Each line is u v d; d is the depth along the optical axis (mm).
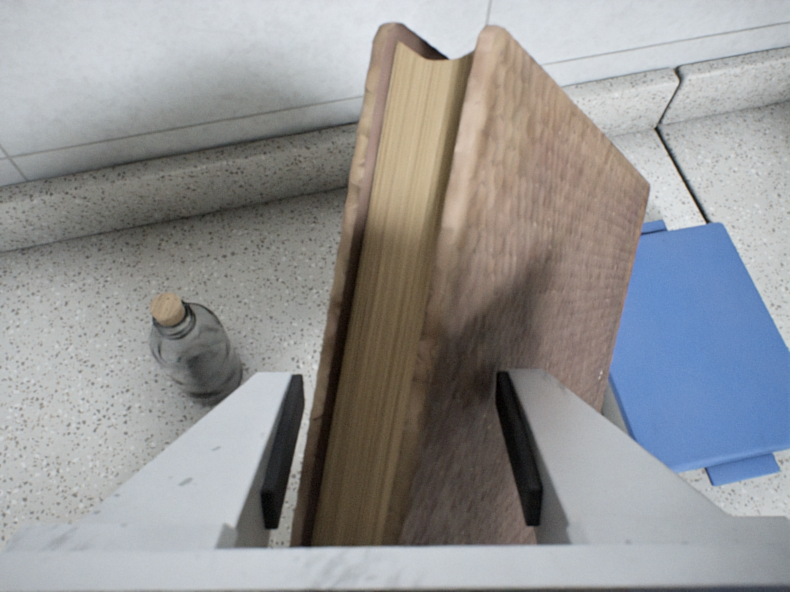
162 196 439
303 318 431
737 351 365
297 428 113
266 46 375
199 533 73
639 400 351
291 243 457
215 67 379
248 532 84
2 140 388
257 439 97
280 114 424
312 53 387
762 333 370
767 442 341
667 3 419
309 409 403
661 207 475
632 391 353
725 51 474
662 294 380
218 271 447
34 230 438
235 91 398
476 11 388
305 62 391
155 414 401
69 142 402
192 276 445
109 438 394
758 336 369
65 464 386
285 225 464
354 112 438
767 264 454
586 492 83
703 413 348
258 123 426
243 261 450
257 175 443
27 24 328
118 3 330
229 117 415
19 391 406
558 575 50
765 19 455
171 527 74
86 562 52
